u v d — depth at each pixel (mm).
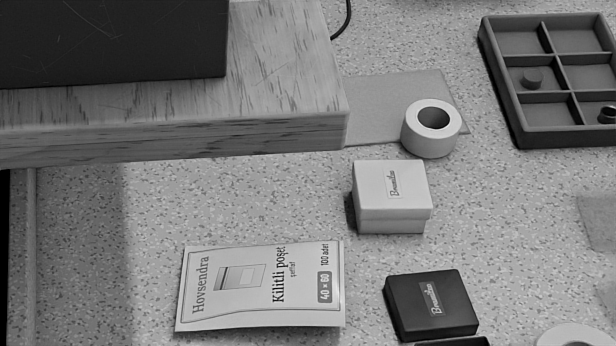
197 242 862
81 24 455
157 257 852
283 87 478
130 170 915
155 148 477
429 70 989
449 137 902
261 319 787
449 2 1059
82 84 479
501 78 960
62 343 800
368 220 854
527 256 849
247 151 482
